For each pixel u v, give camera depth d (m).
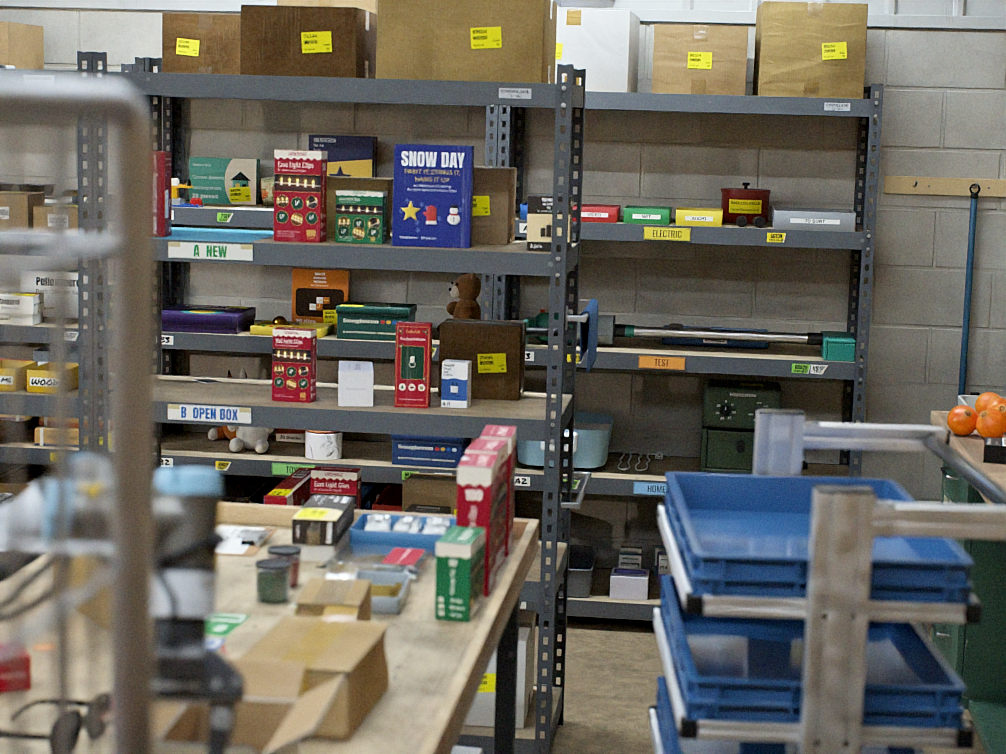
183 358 6.597
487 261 4.540
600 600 6.064
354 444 6.458
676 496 2.964
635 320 6.381
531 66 4.507
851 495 2.507
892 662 2.929
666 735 2.974
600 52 5.816
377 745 2.442
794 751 3.037
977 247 6.206
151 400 1.148
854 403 5.851
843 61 5.745
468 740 4.718
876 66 6.164
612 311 6.386
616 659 5.748
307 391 4.739
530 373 6.452
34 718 2.509
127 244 1.105
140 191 1.107
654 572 6.399
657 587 6.252
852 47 5.737
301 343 4.725
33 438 6.394
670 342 6.161
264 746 2.294
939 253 6.224
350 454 6.270
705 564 2.586
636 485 5.974
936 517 2.509
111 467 1.127
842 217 5.804
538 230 4.612
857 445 3.165
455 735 2.517
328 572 3.340
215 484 1.724
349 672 2.441
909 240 6.230
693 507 3.160
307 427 4.655
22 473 6.524
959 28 6.103
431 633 2.971
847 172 6.224
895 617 2.571
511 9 4.494
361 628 2.645
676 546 2.873
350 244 4.661
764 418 3.161
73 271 6.458
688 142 6.278
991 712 4.651
